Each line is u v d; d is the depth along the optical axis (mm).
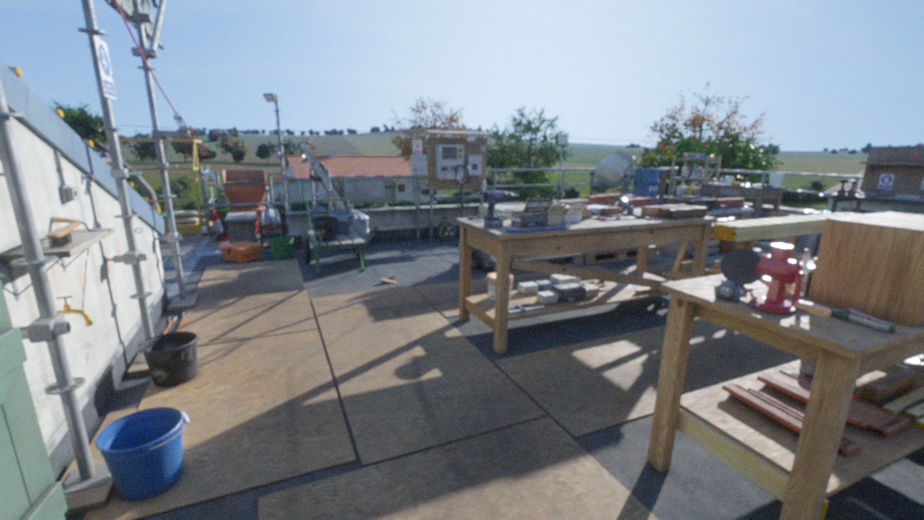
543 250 2966
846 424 1744
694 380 2654
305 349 3005
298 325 3412
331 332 3289
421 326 3420
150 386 2518
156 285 3551
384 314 3660
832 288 1526
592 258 5393
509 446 2040
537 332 3354
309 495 1739
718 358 2941
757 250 6298
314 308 3780
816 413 1313
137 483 1673
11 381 1219
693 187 8286
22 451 1276
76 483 1739
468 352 2988
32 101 1856
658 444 1895
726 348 3095
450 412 2301
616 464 1945
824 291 1549
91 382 2201
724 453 1674
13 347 1230
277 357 2885
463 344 3110
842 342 1223
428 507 1687
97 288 2389
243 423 2189
